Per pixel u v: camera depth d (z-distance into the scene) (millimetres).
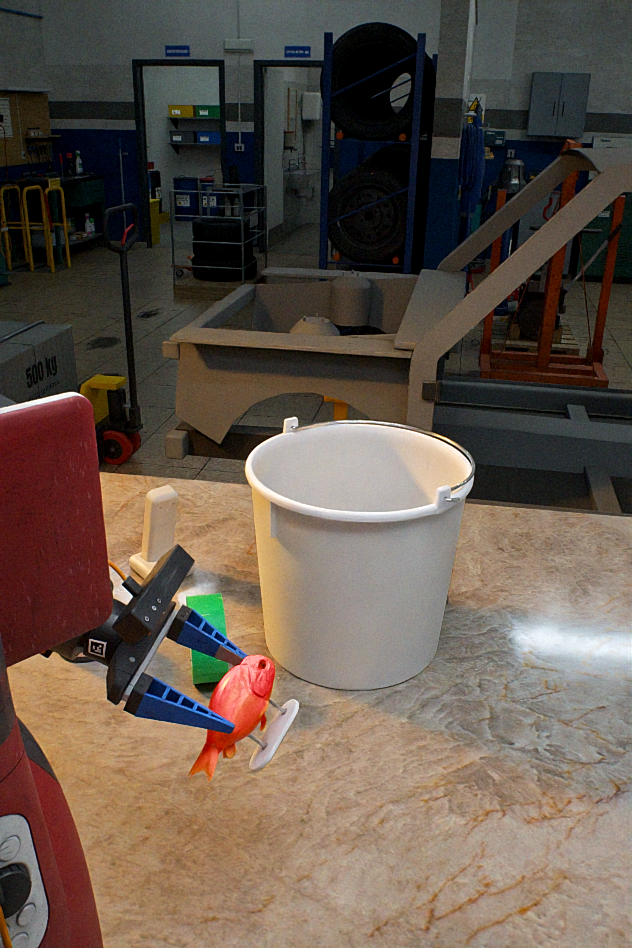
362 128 4581
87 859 844
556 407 3671
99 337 6150
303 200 12382
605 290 5069
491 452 3077
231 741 771
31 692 1086
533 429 3051
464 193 6171
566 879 833
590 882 829
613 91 8465
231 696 781
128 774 956
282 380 2674
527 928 780
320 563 1015
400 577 1025
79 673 1125
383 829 890
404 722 1049
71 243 9227
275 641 1140
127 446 3897
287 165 11099
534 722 1053
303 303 3588
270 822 895
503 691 1110
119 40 9151
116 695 733
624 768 979
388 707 1075
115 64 9266
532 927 781
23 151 9087
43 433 460
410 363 2436
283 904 801
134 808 909
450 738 1024
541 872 840
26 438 453
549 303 4869
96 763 970
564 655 1186
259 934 770
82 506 494
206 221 7705
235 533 1509
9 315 6752
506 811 916
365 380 2622
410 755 995
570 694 1106
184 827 886
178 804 916
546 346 5011
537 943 766
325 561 1011
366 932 774
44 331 4031
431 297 3015
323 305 3576
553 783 956
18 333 3964
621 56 8320
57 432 466
